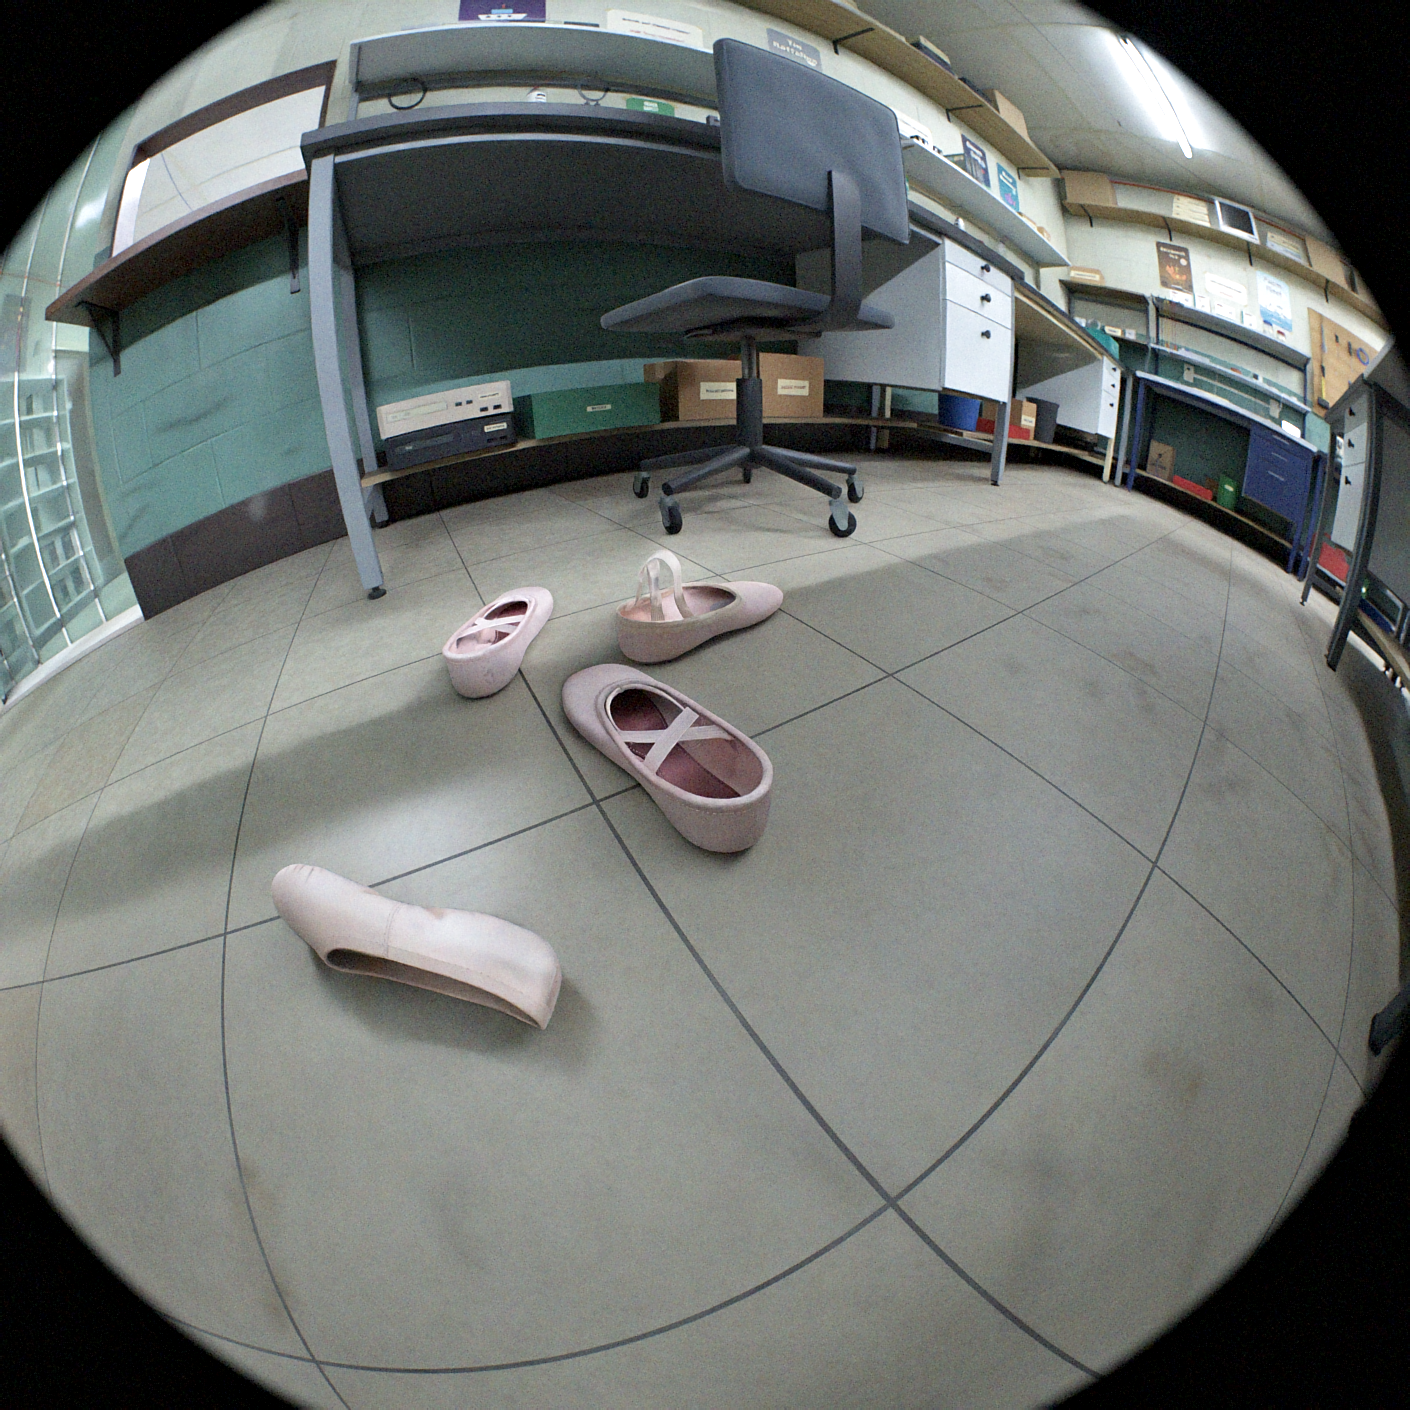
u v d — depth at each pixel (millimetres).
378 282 823
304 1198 104
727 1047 200
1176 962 173
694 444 1530
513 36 359
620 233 993
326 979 217
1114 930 209
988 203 1226
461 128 345
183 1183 70
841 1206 127
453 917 217
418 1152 145
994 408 1945
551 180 618
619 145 467
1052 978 198
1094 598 621
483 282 962
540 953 214
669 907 270
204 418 745
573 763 375
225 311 623
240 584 932
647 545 796
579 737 400
